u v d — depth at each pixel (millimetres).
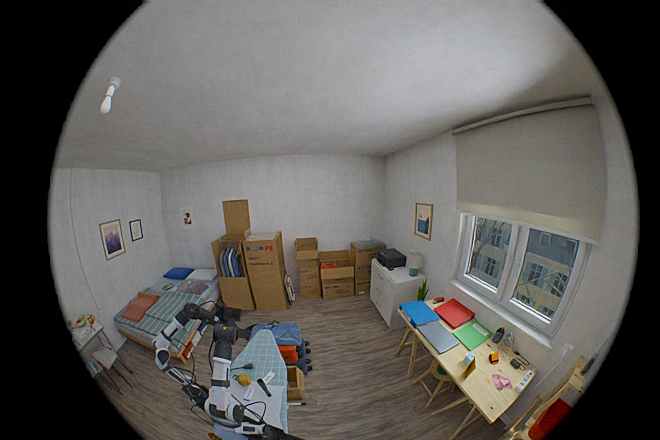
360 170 2952
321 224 2970
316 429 722
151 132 735
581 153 263
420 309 1381
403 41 425
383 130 1616
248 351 832
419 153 1967
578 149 277
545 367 314
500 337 764
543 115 446
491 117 883
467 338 930
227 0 142
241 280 2232
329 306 2630
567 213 417
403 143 2059
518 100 536
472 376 605
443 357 841
